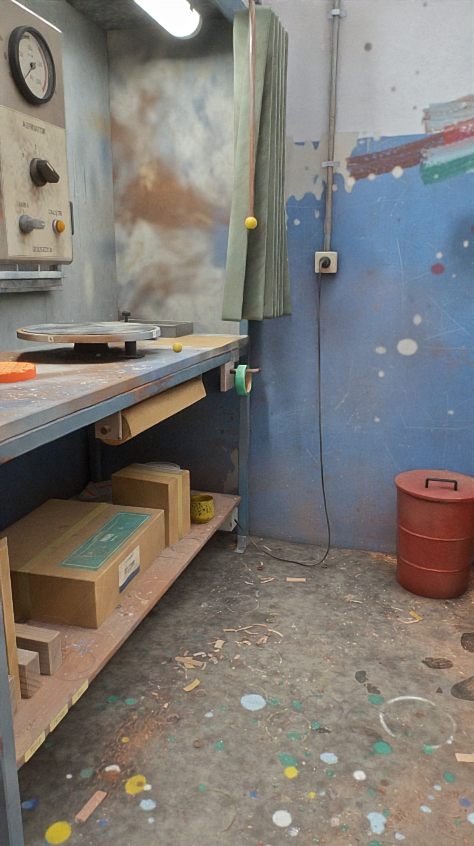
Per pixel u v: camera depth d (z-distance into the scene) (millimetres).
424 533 2037
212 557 2382
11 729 1049
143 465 2081
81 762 1390
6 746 1039
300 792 1315
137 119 2211
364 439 2347
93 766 1379
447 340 2183
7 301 1769
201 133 2159
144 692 1621
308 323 2307
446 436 2259
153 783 1335
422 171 2083
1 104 808
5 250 838
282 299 2149
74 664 1382
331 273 2243
